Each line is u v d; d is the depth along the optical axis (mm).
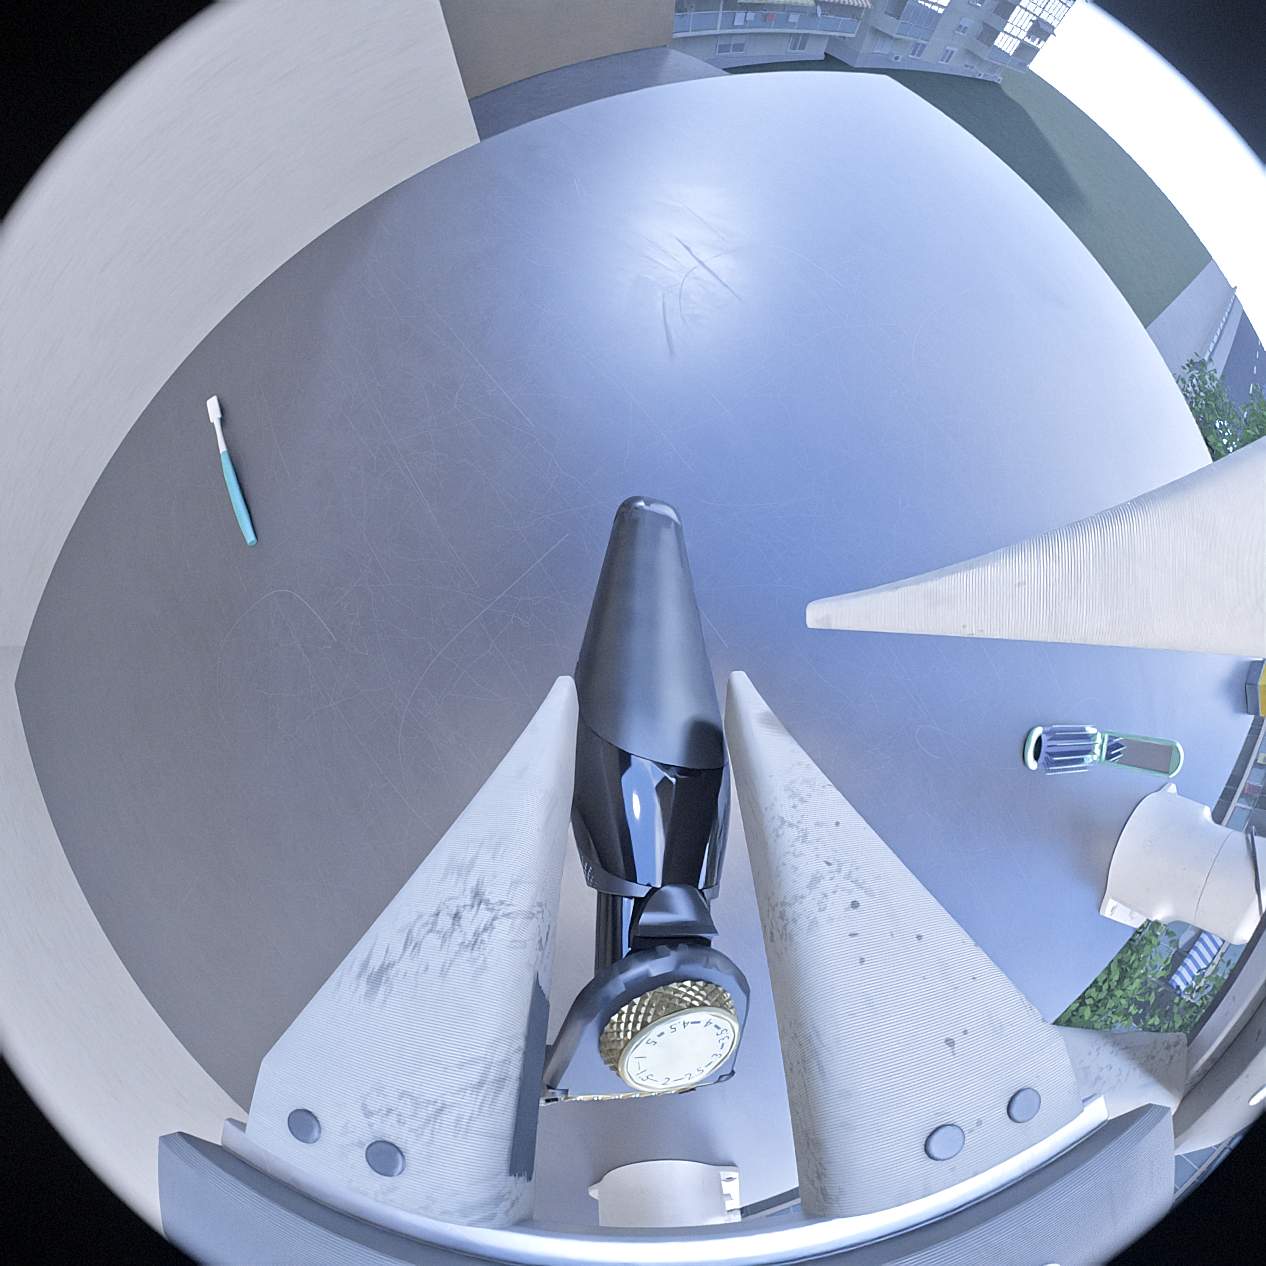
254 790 322
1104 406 351
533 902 58
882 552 339
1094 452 349
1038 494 345
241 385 323
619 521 148
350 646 326
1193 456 359
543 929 60
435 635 329
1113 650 347
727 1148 330
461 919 51
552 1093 60
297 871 322
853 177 345
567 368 333
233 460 323
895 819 337
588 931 330
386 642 327
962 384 343
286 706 324
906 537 340
